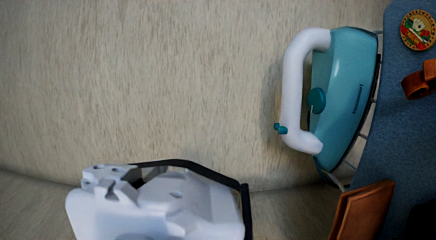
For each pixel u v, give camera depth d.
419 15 0.088
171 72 0.314
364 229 0.138
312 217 0.333
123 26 0.269
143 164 0.078
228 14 0.291
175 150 0.367
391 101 0.156
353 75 0.191
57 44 0.248
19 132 0.285
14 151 0.297
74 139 0.325
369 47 0.173
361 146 0.444
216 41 0.306
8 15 0.167
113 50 0.281
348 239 0.136
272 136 0.386
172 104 0.335
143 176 0.089
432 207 0.076
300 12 0.302
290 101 0.226
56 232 0.209
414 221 0.091
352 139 0.242
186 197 0.053
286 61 0.214
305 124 0.388
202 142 0.369
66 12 0.228
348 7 0.303
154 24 0.279
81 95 0.297
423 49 0.096
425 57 0.099
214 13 0.287
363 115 0.218
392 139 0.155
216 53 0.314
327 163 0.273
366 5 0.302
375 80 0.189
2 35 0.180
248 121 0.367
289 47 0.211
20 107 0.266
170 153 0.368
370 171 0.189
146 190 0.051
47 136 0.309
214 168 0.394
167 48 0.298
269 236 0.293
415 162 0.119
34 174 0.334
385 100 0.166
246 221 0.061
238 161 0.396
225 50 0.314
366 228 0.138
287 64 0.214
